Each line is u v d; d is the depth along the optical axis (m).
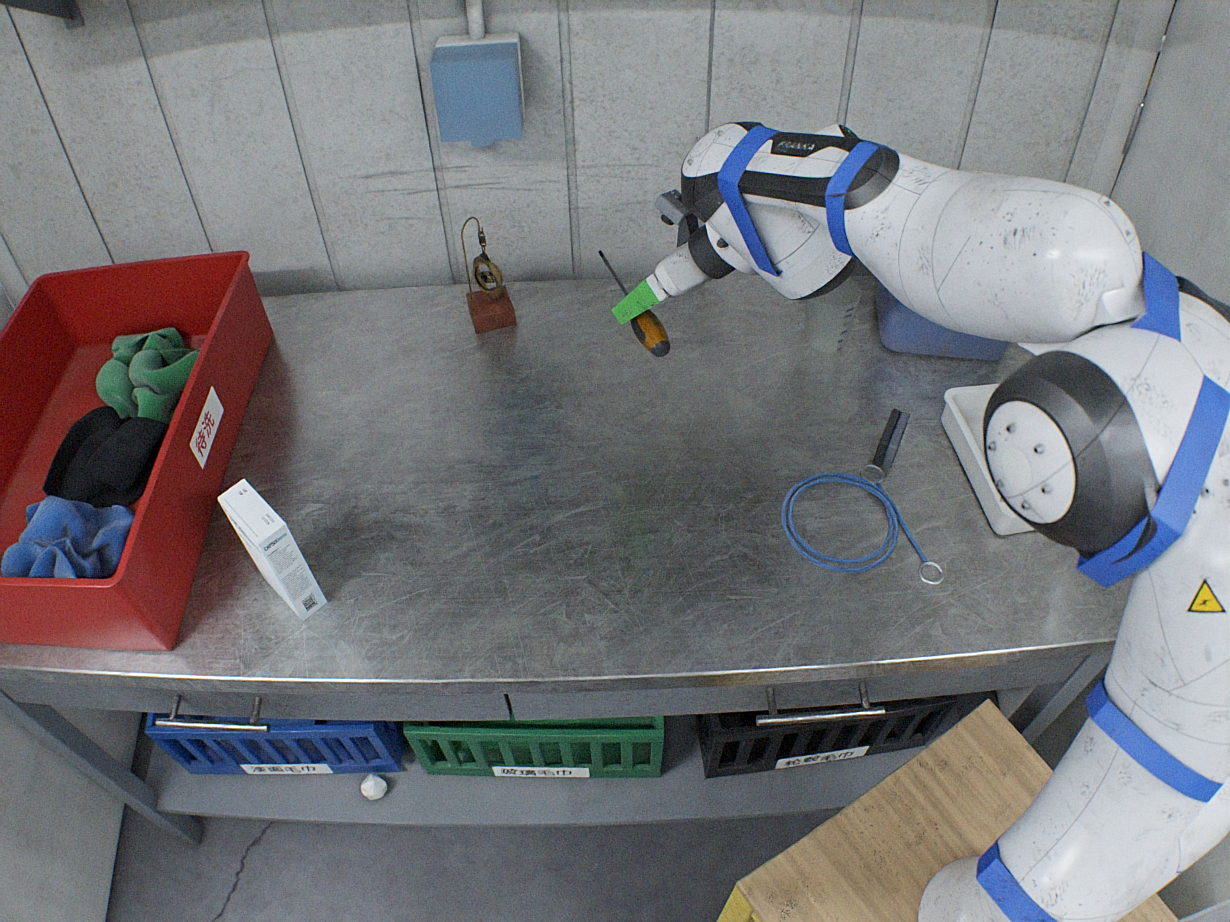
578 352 1.189
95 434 1.021
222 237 1.232
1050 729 1.437
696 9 1.003
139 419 1.042
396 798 1.389
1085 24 0.992
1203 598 0.387
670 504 1.018
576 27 1.018
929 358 1.181
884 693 0.997
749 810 1.375
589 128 1.133
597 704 0.978
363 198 1.200
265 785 1.395
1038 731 1.144
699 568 0.959
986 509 0.993
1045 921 0.478
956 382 1.149
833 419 1.104
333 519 1.006
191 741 1.292
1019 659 0.898
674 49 1.046
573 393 1.138
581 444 1.080
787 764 1.397
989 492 0.981
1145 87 1.058
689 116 1.123
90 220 1.180
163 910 1.405
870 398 1.129
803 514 1.006
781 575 0.951
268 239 1.242
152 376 1.079
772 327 1.222
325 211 1.212
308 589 0.894
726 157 0.683
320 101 1.074
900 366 1.170
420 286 1.331
